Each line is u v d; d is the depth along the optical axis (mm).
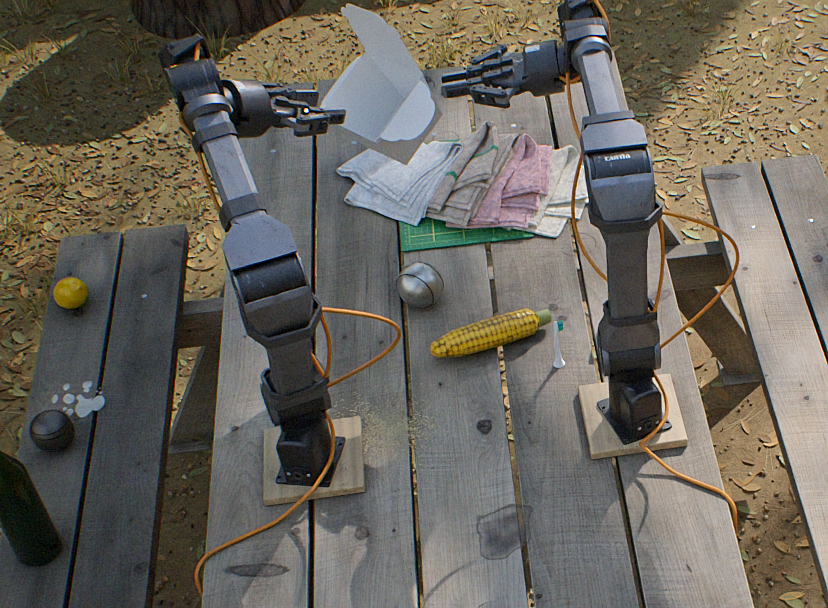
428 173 2468
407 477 2054
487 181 2420
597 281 2337
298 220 2464
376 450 2092
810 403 2555
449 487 2040
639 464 2061
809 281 2780
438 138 2619
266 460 2063
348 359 2225
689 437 2095
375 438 2107
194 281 3494
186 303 2839
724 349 3164
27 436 2544
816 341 2664
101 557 2352
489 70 2092
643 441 2052
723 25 4235
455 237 2416
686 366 2197
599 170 1805
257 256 1697
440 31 4252
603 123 1844
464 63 4130
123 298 2793
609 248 1837
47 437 2468
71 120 3982
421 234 2424
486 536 1977
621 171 1807
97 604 2287
